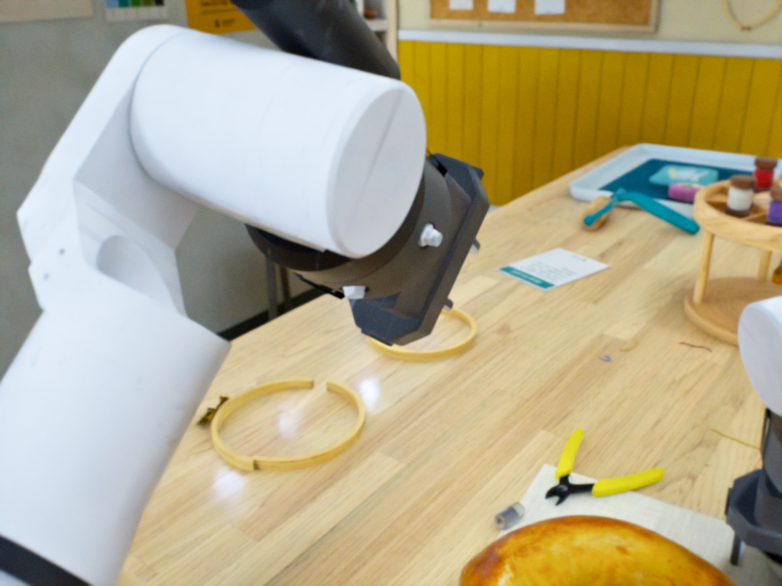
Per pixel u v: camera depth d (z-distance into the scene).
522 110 3.720
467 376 0.884
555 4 3.423
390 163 0.267
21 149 1.982
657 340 0.958
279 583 0.594
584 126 3.544
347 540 0.636
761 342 0.407
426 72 4.000
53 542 0.231
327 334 0.993
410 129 0.271
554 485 0.697
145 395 0.245
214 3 2.357
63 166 0.271
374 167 0.258
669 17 3.150
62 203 0.264
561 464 0.709
